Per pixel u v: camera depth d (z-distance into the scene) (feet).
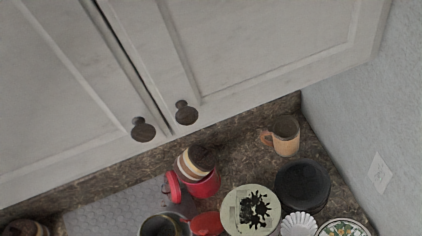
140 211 3.352
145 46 1.220
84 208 3.353
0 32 1.001
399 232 2.875
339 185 3.502
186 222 3.003
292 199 3.161
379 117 2.343
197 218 3.001
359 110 2.567
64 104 1.292
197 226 2.968
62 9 1.003
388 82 2.063
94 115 1.396
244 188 3.117
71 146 1.476
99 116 1.412
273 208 3.053
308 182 3.218
